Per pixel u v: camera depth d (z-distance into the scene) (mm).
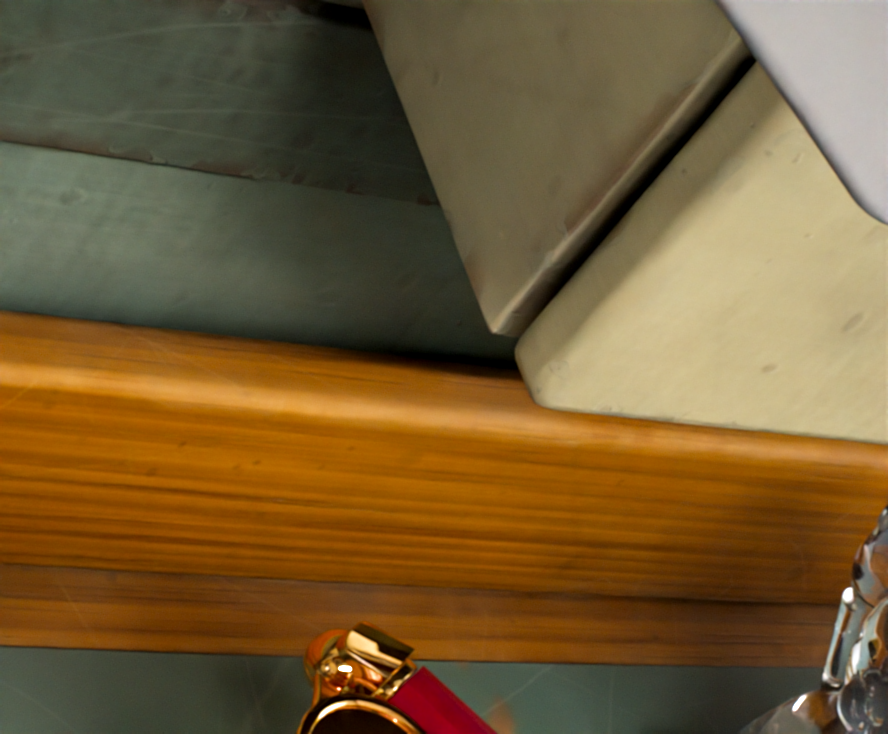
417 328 380
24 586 374
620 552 430
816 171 231
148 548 380
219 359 355
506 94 260
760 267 242
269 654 393
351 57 314
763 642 464
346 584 413
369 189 340
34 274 338
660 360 251
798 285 247
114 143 314
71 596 378
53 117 306
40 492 357
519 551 418
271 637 396
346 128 327
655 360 251
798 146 226
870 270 249
